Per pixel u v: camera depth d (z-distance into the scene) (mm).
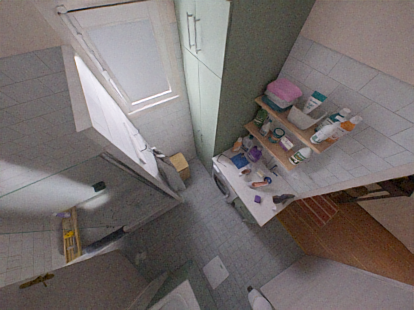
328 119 789
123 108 1111
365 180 841
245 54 682
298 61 842
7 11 544
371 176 804
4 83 680
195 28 668
